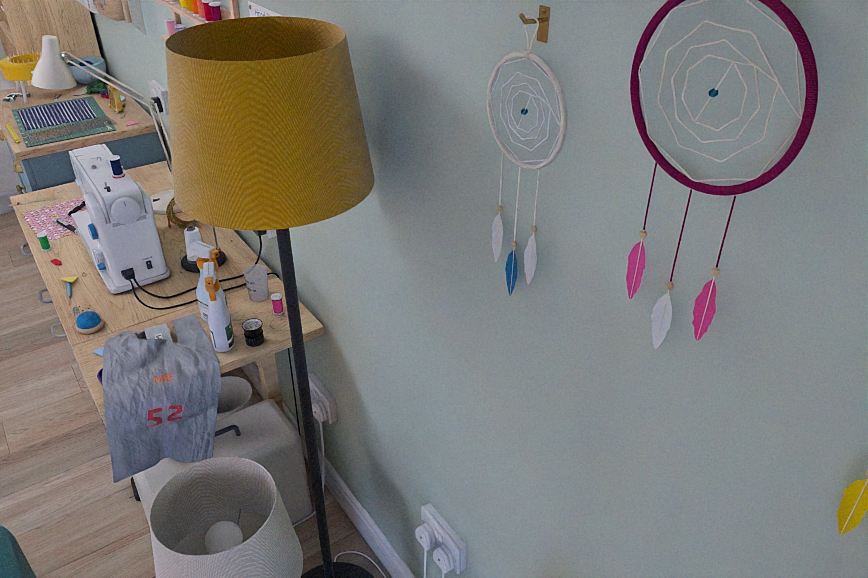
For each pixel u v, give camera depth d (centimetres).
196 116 100.5
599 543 109.5
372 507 199.3
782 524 78.0
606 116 80.3
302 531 213.3
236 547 101.4
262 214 105.2
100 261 186.2
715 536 87.5
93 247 192.6
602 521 106.9
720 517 85.7
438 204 117.0
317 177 105.9
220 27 116.1
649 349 86.7
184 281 194.8
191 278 196.1
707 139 70.2
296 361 141.2
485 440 129.9
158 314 181.7
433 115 109.7
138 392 155.9
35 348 286.9
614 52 76.4
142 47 250.3
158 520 111.7
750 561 83.8
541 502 120.3
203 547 197.3
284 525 111.1
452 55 100.7
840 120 58.9
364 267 150.3
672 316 81.8
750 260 70.6
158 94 242.3
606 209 85.1
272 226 106.2
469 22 95.2
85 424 250.8
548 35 83.8
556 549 121.2
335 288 168.4
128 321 179.1
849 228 61.2
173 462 190.5
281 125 100.2
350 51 125.1
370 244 144.1
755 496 80.0
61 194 240.2
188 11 177.5
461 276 118.3
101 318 177.9
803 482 73.8
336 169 107.8
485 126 99.6
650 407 89.9
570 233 91.9
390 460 175.0
